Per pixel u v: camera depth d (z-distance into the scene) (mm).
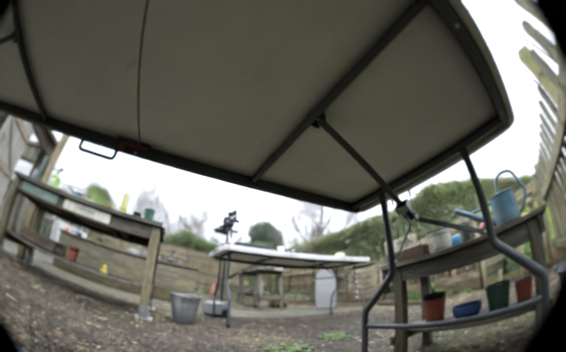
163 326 1112
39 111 407
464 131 449
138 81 382
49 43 243
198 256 8452
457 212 618
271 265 2562
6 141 1418
